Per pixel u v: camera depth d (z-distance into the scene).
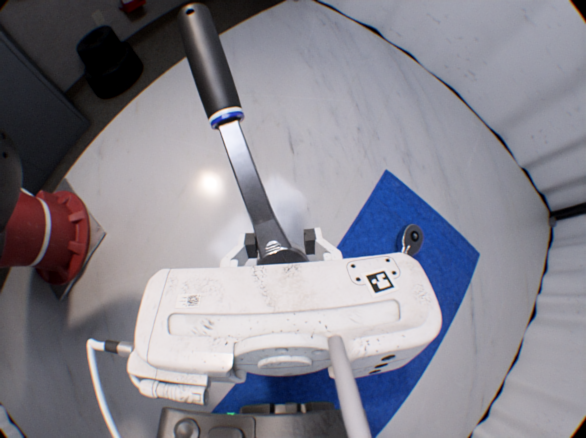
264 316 0.127
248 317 0.127
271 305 0.130
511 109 0.456
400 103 0.519
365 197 0.450
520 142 0.510
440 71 0.549
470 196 0.490
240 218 0.414
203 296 0.136
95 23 0.881
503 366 0.409
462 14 0.353
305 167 0.448
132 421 0.301
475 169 0.512
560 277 0.413
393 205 0.450
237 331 0.120
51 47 0.730
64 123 0.919
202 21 0.144
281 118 0.465
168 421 0.068
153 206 0.399
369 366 0.109
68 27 0.737
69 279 0.329
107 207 0.386
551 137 0.397
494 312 0.436
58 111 0.833
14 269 0.319
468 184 0.497
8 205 0.104
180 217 0.402
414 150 0.491
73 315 0.331
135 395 0.318
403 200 0.455
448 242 0.450
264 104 0.468
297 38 0.529
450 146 0.513
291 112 0.471
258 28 0.525
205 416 0.072
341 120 0.482
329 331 0.117
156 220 0.395
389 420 0.356
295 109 0.474
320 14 0.571
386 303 0.128
